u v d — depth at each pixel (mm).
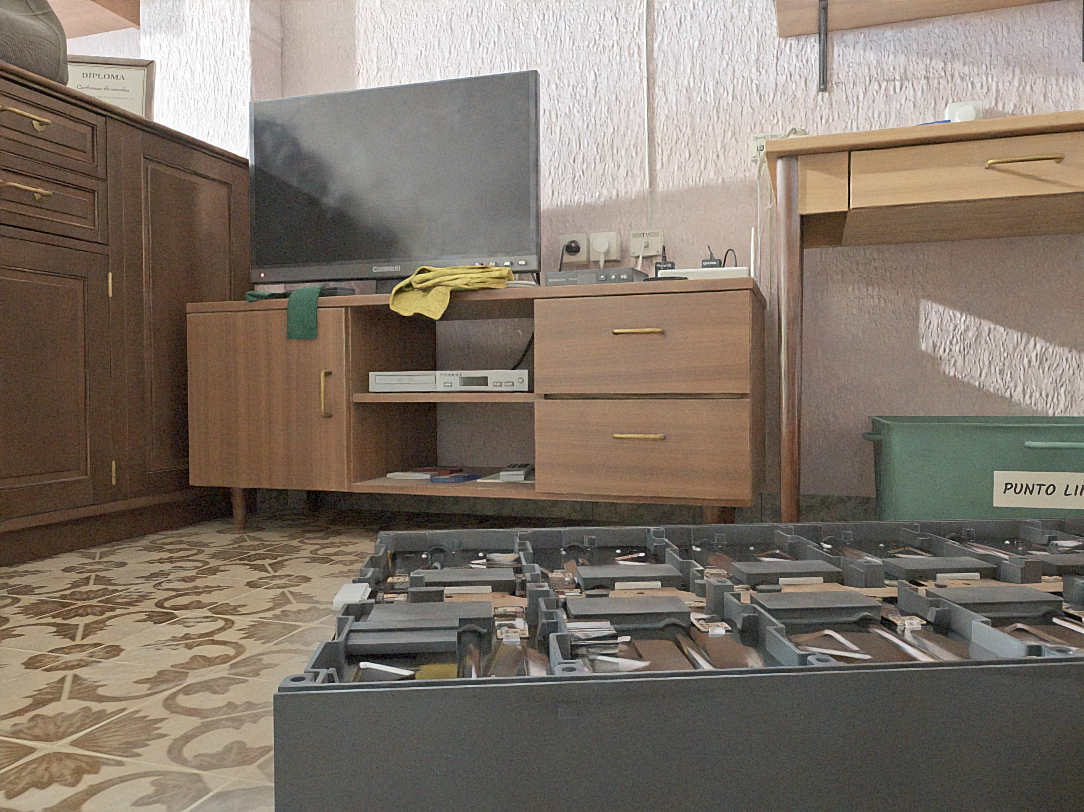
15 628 1115
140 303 1778
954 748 482
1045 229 1575
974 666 484
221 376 1795
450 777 455
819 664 489
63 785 671
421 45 2115
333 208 1926
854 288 1803
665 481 1494
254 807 634
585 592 721
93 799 648
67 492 1605
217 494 2046
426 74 2112
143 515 1821
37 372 1545
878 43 1775
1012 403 1712
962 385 1740
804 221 1771
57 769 700
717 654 571
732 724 469
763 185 1858
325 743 448
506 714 457
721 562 870
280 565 1502
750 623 631
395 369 1897
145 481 1792
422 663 555
